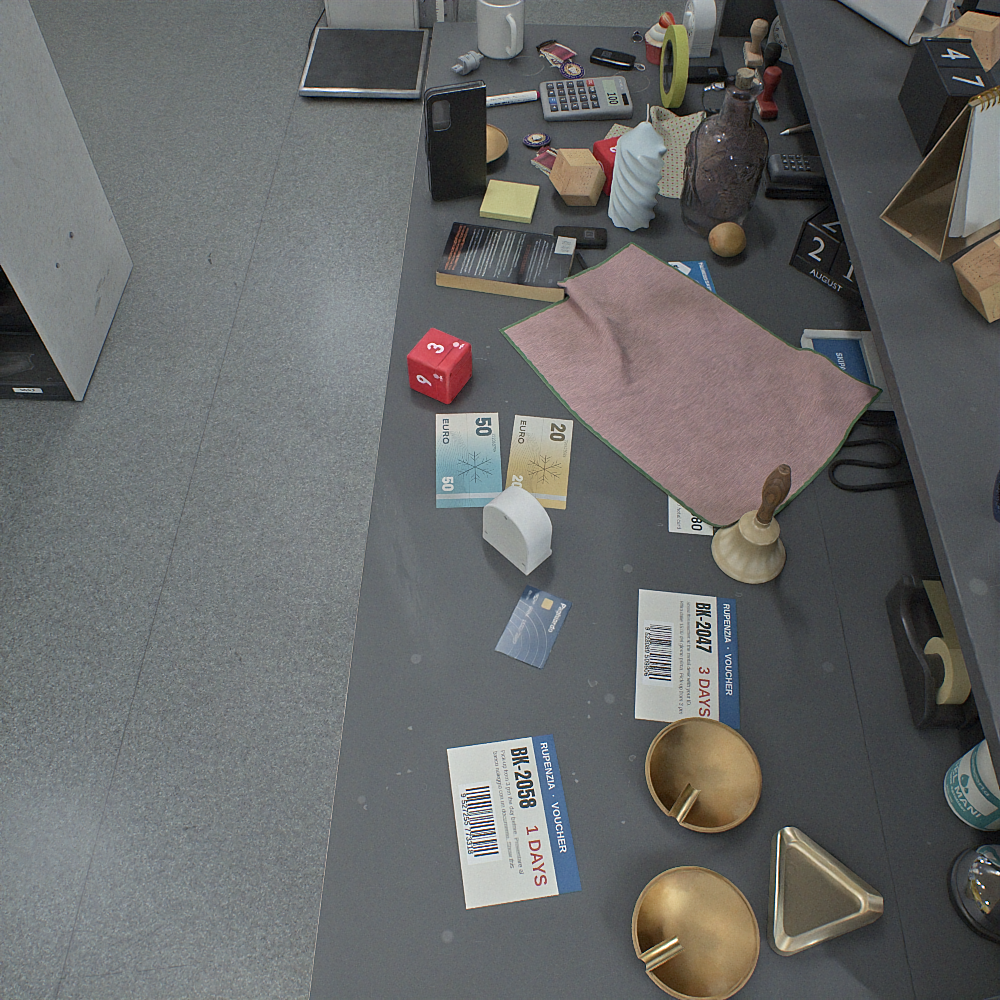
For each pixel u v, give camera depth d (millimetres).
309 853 1670
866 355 1177
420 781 879
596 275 1280
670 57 1510
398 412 1140
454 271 1259
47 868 1646
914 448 817
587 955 794
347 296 2500
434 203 1373
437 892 822
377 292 2510
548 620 978
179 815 1705
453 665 948
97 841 1675
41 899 1616
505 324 1230
